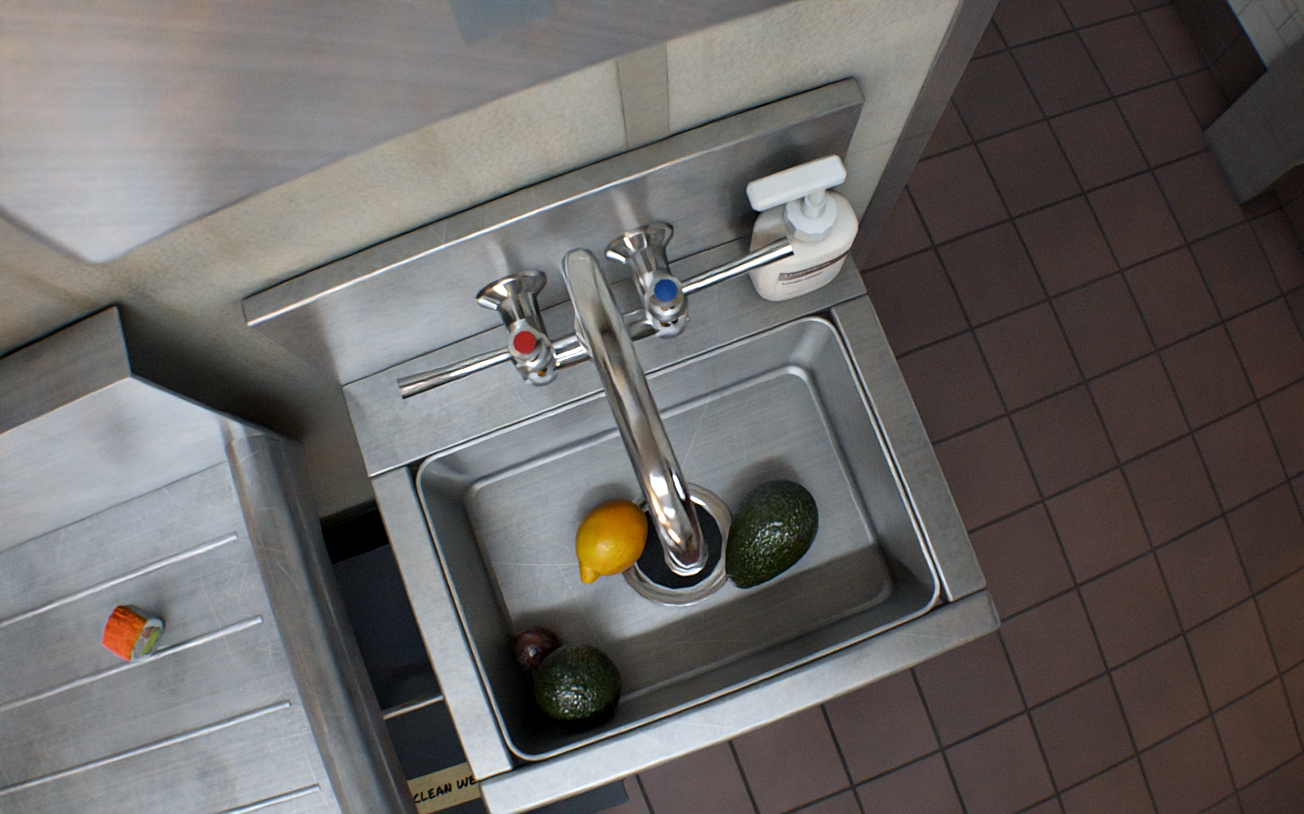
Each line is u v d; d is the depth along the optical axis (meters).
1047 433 1.652
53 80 0.181
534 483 0.915
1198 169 1.747
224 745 0.725
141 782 0.719
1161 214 1.729
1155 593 1.594
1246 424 1.649
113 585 0.751
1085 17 1.813
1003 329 1.689
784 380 0.931
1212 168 1.748
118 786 0.718
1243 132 1.631
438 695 1.240
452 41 0.233
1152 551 1.609
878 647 0.756
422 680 1.286
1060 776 1.537
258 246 0.568
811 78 0.633
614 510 0.857
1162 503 1.625
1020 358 1.679
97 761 0.720
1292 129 1.493
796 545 0.840
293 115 0.235
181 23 0.185
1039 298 1.699
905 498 0.779
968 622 0.759
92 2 0.166
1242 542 1.608
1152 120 1.768
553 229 0.663
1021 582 1.604
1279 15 1.525
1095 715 1.556
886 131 0.770
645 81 0.557
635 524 0.857
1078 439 1.649
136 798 0.716
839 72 0.638
